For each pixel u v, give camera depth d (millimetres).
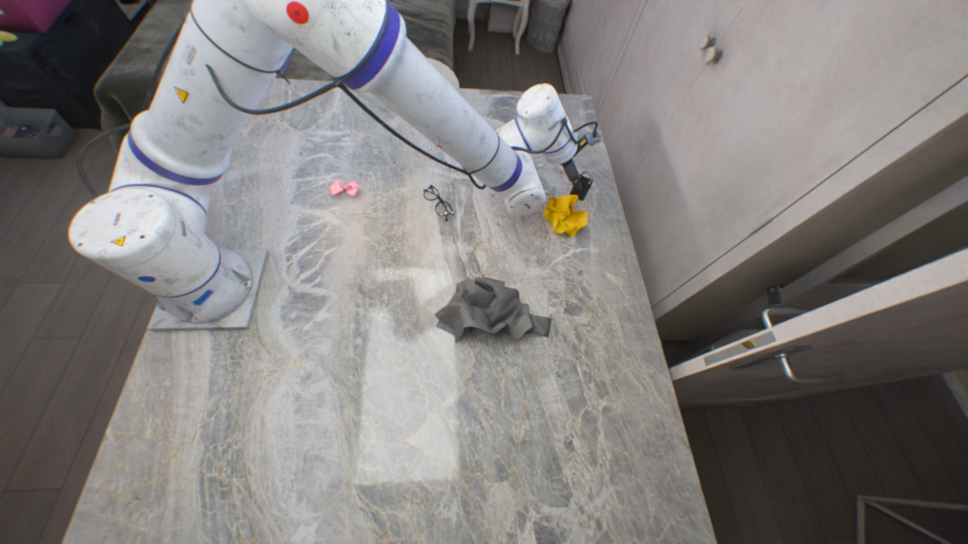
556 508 762
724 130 1125
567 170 1008
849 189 768
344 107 1250
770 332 693
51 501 1320
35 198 1875
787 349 703
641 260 1609
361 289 946
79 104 1973
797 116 886
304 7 400
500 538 728
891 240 804
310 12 406
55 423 1431
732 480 1582
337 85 499
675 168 1370
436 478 765
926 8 646
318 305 914
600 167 1239
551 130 868
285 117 1201
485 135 676
